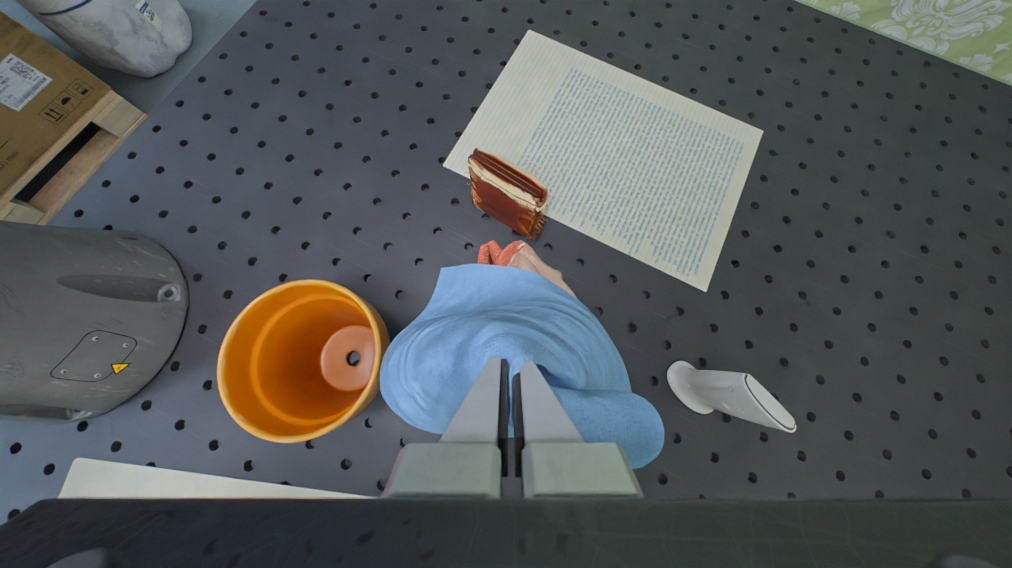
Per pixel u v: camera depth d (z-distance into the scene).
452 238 0.455
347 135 0.488
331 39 0.530
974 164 0.515
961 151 0.520
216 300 0.423
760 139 0.512
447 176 0.478
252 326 0.308
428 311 0.299
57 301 0.313
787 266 0.462
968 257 0.476
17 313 0.289
